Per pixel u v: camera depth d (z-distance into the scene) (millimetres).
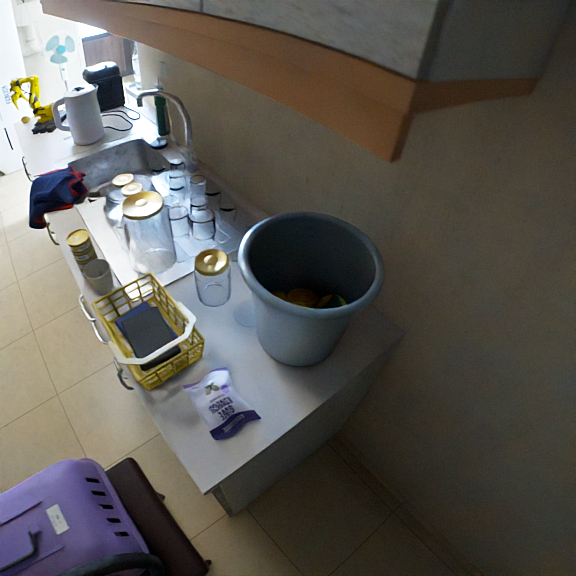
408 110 249
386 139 285
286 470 1296
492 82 310
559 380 606
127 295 913
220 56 395
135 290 926
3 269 2043
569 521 694
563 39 342
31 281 2007
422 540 1325
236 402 744
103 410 1571
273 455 840
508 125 484
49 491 607
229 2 318
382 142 290
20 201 2511
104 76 1527
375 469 1467
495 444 830
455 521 1150
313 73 306
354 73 266
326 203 937
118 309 885
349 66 266
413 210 729
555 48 359
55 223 1073
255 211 1186
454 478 1041
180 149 1277
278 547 1284
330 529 1347
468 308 730
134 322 810
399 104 252
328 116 321
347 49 254
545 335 599
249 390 786
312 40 287
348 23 238
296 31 280
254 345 862
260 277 818
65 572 465
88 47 3858
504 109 475
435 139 605
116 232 1060
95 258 913
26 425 1452
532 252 555
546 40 326
